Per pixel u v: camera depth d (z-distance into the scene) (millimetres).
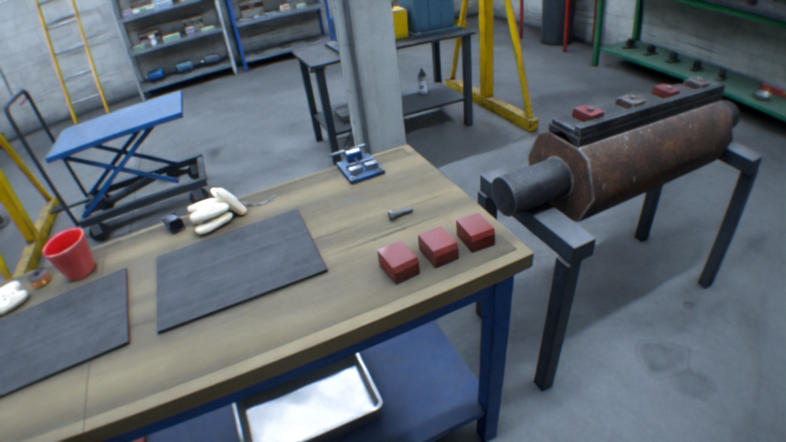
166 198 2593
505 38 5269
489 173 1416
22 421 647
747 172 1375
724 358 1468
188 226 1094
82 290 914
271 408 1313
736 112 1449
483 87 3417
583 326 1690
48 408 670
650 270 1886
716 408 1319
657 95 1278
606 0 4414
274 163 3092
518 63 2940
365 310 806
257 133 3575
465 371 1363
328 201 1116
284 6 5071
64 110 4810
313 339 763
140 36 4675
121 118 2434
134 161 3461
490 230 893
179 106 2432
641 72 3979
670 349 1543
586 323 1699
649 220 1966
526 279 1934
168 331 806
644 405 1382
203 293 871
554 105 3444
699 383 1408
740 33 3194
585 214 1210
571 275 1150
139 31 4771
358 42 2281
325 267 900
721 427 1262
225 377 711
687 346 1540
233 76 5146
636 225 2148
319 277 891
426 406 1279
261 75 5002
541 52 4674
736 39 3251
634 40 3952
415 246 939
